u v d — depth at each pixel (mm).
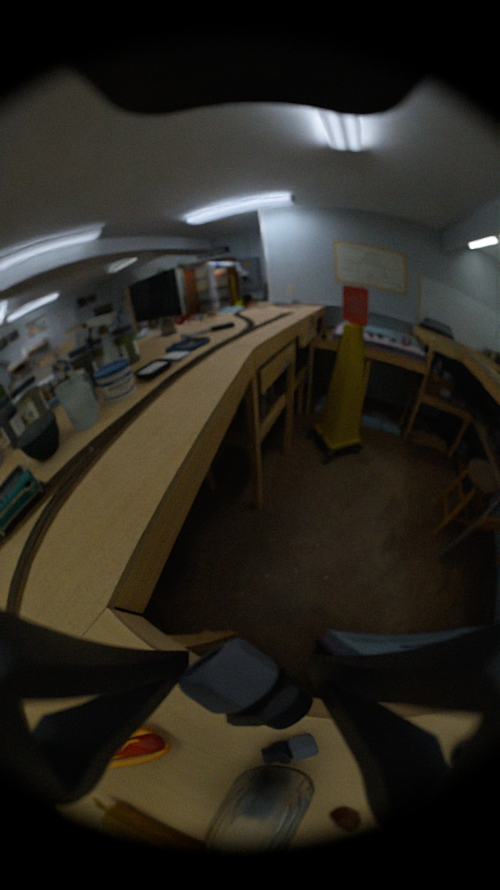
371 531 1109
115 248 1473
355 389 1314
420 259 913
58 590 151
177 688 84
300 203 1088
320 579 958
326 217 1153
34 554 182
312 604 853
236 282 2951
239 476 1630
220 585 1014
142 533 226
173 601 940
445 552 722
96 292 4001
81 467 319
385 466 1485
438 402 1236
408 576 790
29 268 775
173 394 488
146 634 148
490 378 523
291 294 1995
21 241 390
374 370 2034
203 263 2694
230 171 562
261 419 1223
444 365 1211
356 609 759
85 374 507
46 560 181
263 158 388
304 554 1098
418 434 1669
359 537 1101
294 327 1051
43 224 401
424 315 1293
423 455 1478
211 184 741
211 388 486
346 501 1324
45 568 171
